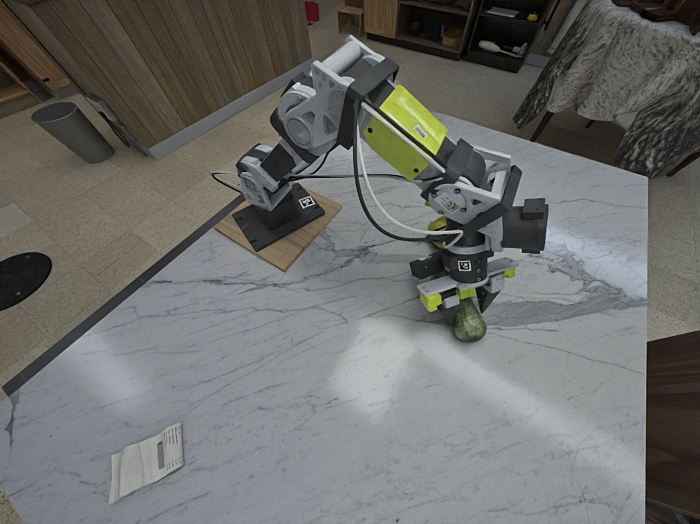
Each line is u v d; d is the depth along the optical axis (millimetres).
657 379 523
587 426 369
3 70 2196
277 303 472
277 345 431
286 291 486
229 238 551
